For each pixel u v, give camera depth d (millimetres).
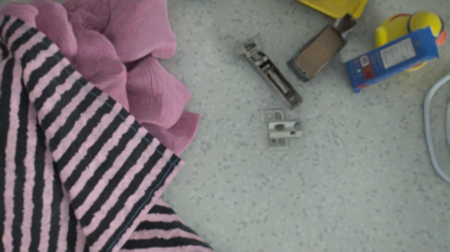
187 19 1143
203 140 1083
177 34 1134
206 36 1136
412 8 1178
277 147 1085
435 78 1142
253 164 1077
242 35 1141
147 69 1053
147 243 1008
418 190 1083
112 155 1012
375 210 1068
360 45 1151
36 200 993
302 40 1146
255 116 1101
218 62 1124
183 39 1132
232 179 1067
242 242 1039
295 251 1041
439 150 1105
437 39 1091
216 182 1064
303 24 1155
